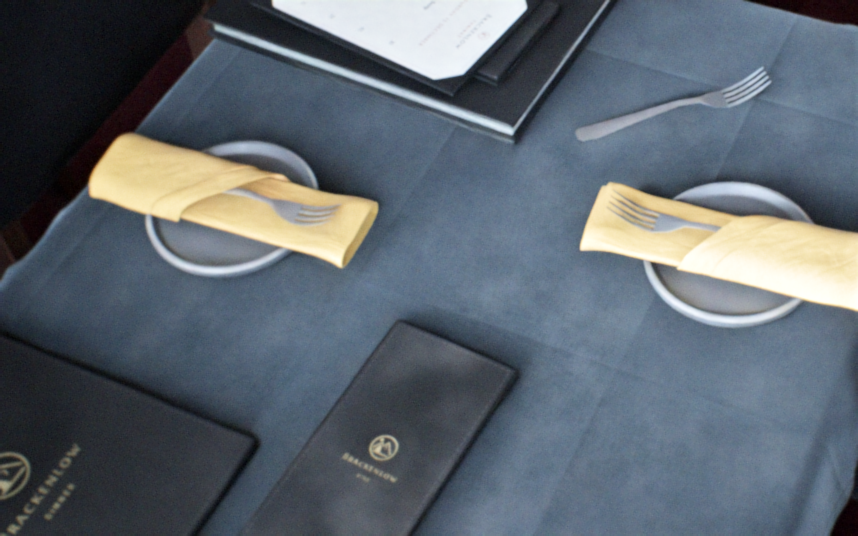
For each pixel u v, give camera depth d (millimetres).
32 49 1708
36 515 1281
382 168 1545
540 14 1629
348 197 1476
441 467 1297
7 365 1385
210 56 1665
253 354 1398
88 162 2596
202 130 1591
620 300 1423
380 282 1448
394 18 1627
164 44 1928
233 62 1657
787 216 1468
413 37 1606
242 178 1482
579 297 1427
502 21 1617
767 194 1480
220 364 1392
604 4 1682
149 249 1486
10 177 1726
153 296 1447
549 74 1586
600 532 1265
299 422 1347
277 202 1470
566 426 1334
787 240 1406
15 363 1386
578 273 1446
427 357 1373
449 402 1340
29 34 1699
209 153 1545
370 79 1613
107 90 1841
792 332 1391
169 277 1462
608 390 1357
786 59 1627
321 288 1446
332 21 1627
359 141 1571
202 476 1300
